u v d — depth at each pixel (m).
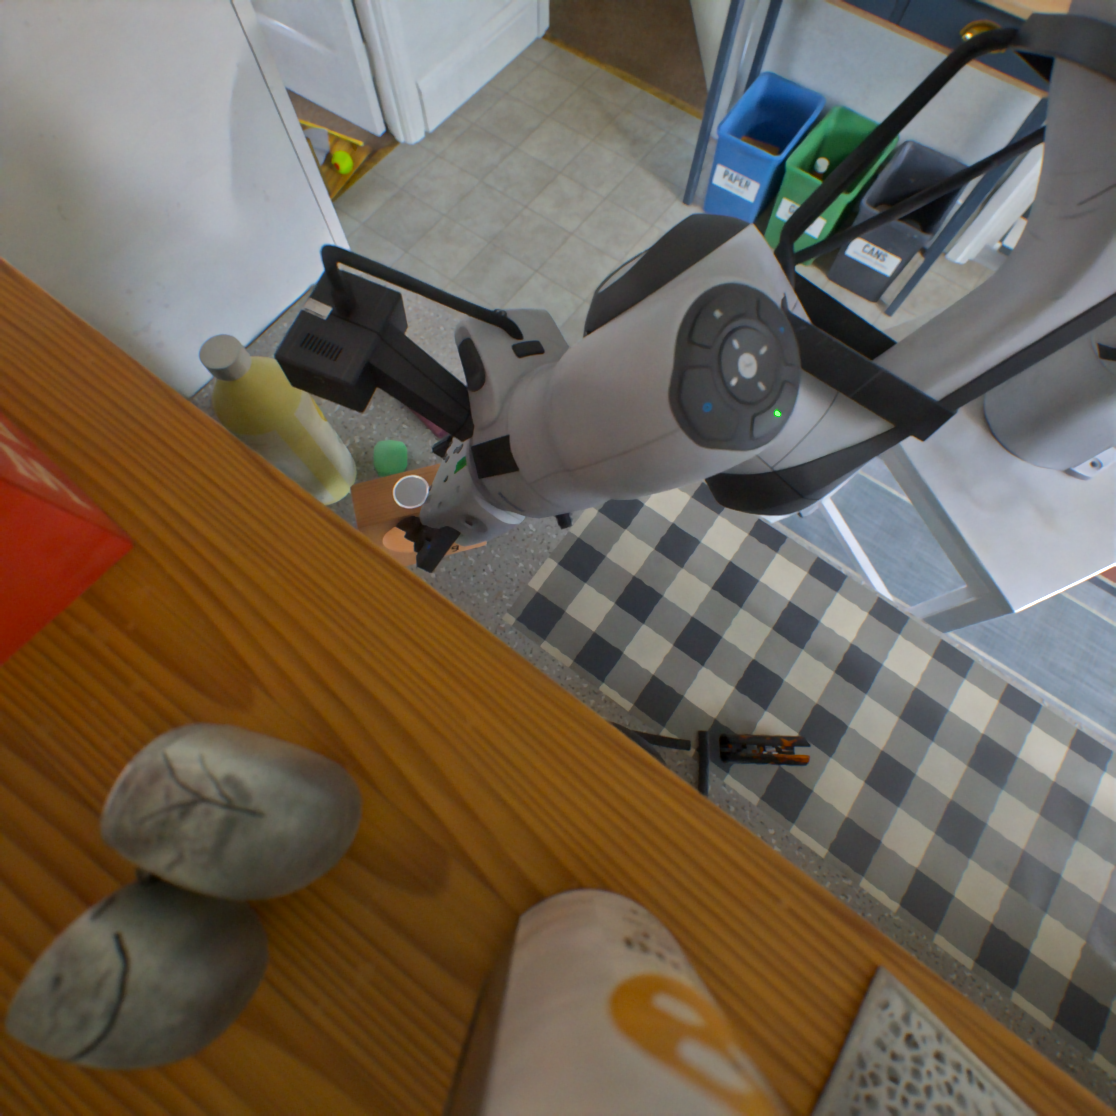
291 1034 0.200
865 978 0.206
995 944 0.580
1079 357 0.642
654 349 0.239
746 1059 0.112
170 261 0.654
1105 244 0.247
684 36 2.353
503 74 2.276
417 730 0.232
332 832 0.177
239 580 0.251
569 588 0.694
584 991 0.120
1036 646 1.575
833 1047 0.200
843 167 0.304
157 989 0.151
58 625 0.244
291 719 0.233
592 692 0.656
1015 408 0.722
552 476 0.320
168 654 0.241
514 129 2.182
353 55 1.910
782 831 0.613
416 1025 0.201
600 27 2.367
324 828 0.172
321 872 0.180
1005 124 1.649
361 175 2.103
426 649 0.242
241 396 0.535
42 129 0.501
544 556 0.707
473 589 0.693
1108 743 0.642
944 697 0.656
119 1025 0.146
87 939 0.151
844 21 1.692
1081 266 0.255
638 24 2.374
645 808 0.223
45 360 0.286
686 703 0.652
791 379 0.257
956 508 0.719
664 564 0.703
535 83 2.261
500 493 0.363
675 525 0.720
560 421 0.286
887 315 1.921
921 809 0.619
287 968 0.206
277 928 0.210
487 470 0.355
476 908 0.212
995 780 0.629
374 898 0.213
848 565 1.644
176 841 0.154
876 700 0.654
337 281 0.304
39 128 0.499
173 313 0.692
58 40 0.477
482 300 1.932
